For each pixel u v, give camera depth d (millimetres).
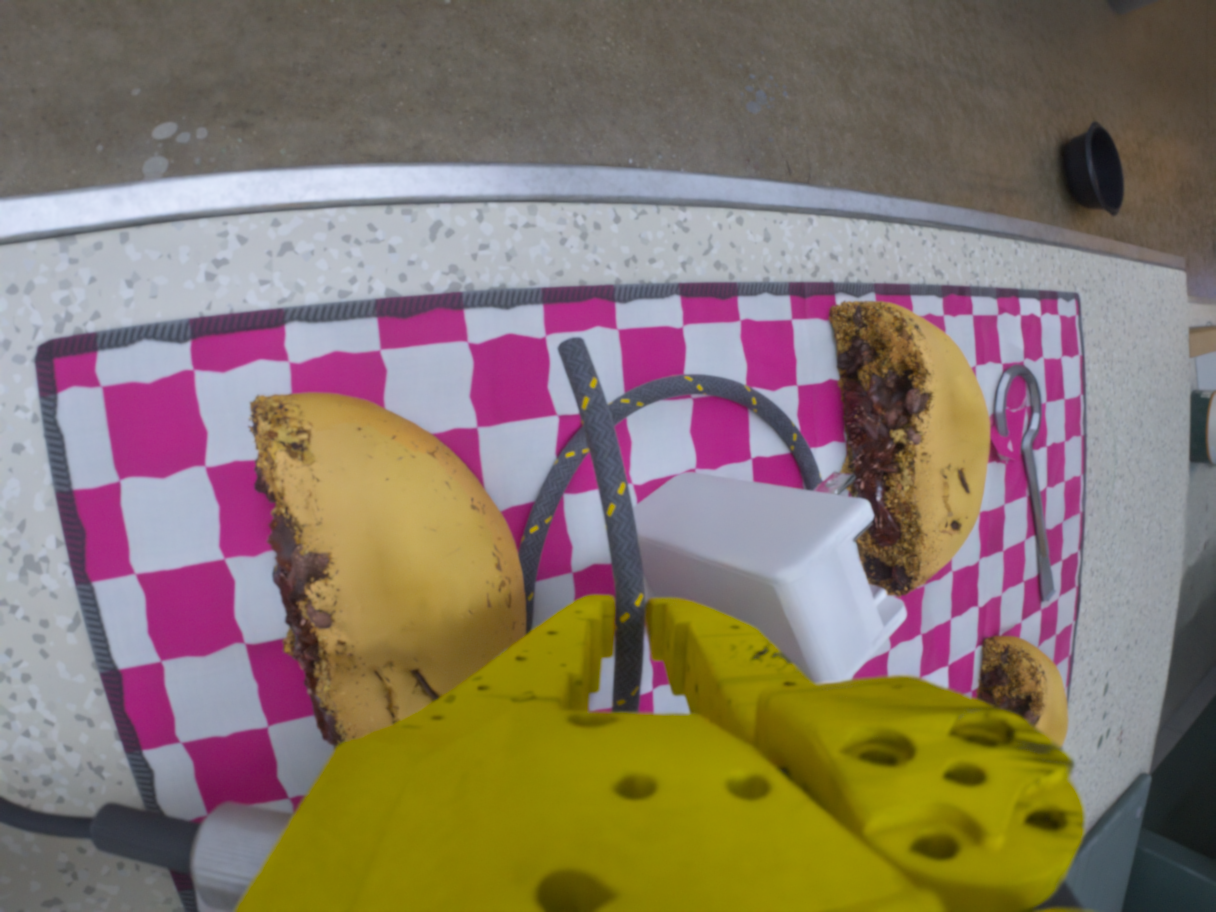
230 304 128
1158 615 380
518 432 158
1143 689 383
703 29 1195
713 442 184
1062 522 284
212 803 133
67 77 734
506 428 156
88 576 119
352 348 140
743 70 1246
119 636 122
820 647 120
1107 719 353
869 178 1428
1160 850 441
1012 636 259
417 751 61
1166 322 346
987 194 1654
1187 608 855
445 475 126
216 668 132
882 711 54
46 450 113
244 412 131
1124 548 332
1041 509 264
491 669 90
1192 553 838
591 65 1099
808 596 116
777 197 189
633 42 1131
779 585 116
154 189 118
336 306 137
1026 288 256
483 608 124
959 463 190
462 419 152
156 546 125
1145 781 399
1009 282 249
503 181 152
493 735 55
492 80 1024
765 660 93
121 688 123
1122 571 334
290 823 50
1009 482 257
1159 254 337
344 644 119
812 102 1334
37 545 114
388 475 120
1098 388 297
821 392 201
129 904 125
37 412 112
